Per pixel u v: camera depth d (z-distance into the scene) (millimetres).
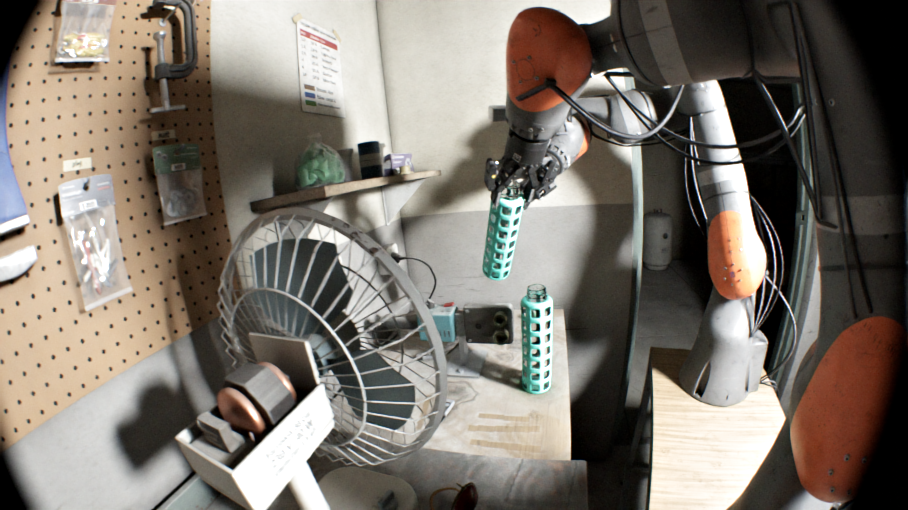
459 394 773
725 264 587
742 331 618
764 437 485
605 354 1174
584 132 819
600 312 1138
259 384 246
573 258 1119
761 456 444
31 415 159
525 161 551
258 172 612
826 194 166
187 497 356
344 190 583
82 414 246
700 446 555
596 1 836
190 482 374
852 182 128
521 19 372
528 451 567
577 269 1125
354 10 921
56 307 222
